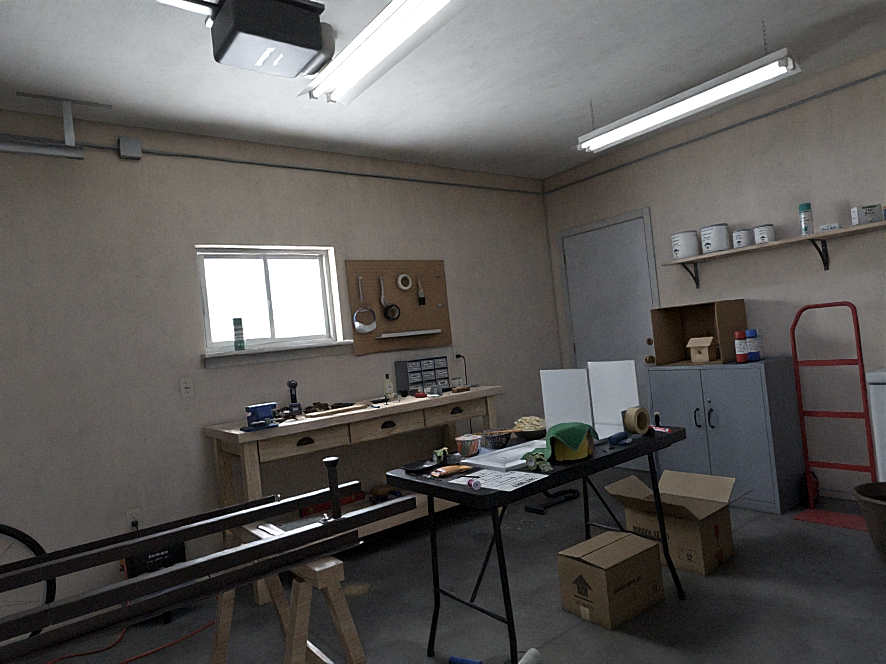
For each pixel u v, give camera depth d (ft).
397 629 8.202
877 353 10.999
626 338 15.401
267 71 7.343
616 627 7.621
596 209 15.856
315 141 12.297
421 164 14.583
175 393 10.675
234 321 11.335
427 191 14.636
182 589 4.164
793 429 11.733
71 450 9.630
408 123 11.835
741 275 12.900
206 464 10.913
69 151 9.288
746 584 8.455
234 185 11.637
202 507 10.813
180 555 9.599
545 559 10.146
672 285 14.237
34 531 9.247
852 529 10.054
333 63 7.288
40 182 9.647
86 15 7.204
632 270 15.101
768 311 12.503
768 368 11.251
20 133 9.529
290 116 10.880
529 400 16.304
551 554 10.343
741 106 12.632
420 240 14.385
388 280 13.625
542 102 11.471
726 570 8.978
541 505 12.918
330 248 12.988
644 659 6.856
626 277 15.261
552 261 17.247
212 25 6.928
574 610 8.076
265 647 8.082
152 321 10.530
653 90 11.451
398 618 8.528
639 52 9.760
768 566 8.964
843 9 9.028
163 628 9.008
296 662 4.585
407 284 13.949
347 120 11.352
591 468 6.917
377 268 13.464
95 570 9.710
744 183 12.702
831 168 11.373
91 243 10.032
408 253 14.132
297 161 12.517
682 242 13.210
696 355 12.876
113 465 9.984
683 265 13.410
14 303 9.311
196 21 7.570
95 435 9.855
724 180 13.042
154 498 10.333
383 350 13.396
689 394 12.412
